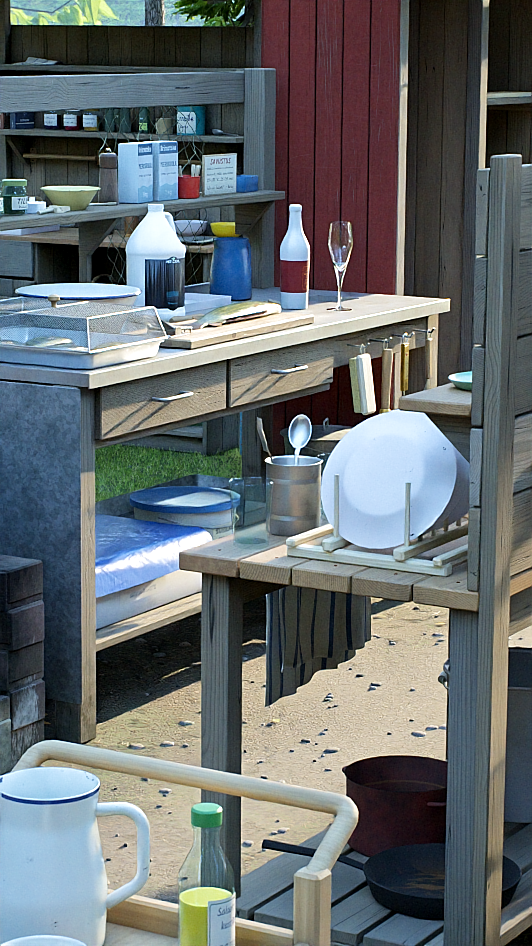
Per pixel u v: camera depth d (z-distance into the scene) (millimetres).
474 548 3514
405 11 6881
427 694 5914
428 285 7574
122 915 2478
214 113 9412
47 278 9477
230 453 9177
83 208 6154
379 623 6615
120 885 4578
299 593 4214
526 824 4300
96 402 5367
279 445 7270
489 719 3546
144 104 6531
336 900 3901
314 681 6022
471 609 3532
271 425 7165
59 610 5421
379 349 6552
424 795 4043
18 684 5276
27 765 2585
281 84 7073
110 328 5939
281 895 3912
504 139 8093
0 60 9838
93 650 5466
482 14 7321
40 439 5373
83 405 5332
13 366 5390
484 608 3521
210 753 3834
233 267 6699
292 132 7079
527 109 8014
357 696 5888
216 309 6011
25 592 5255
